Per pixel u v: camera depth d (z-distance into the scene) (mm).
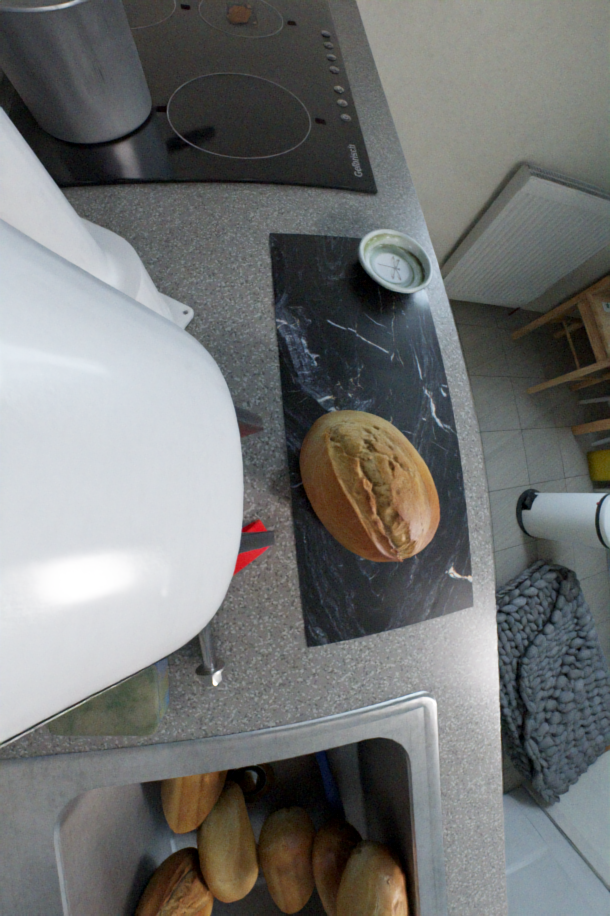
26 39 171
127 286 175
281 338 265
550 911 723
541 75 481
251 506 244
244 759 211
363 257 272
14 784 178
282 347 264
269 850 281
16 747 184
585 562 1363
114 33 195
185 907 233
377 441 187
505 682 1059
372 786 335
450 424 283
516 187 698
